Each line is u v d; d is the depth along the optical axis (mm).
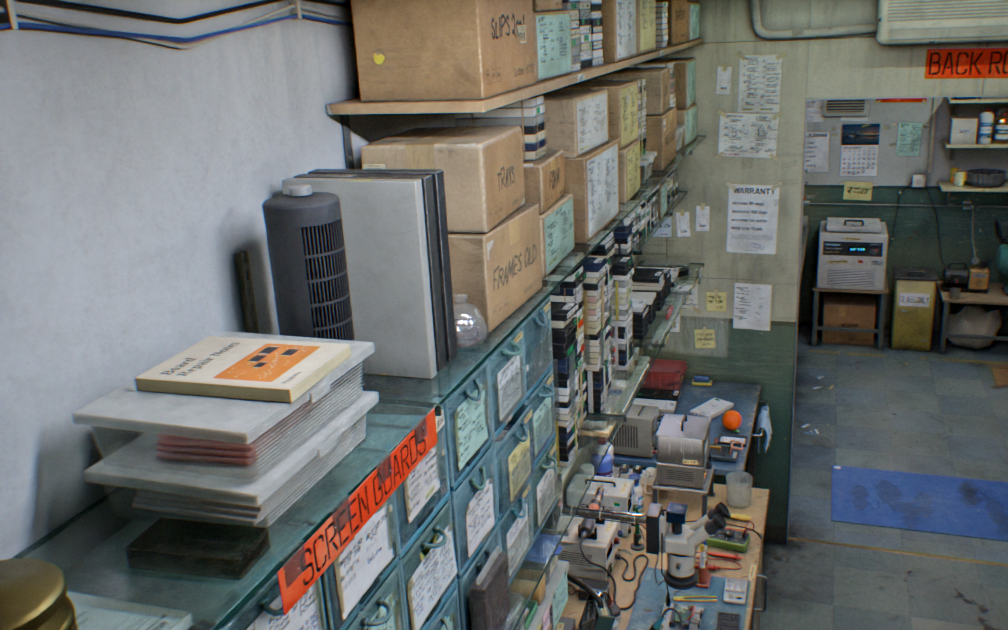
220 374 1049
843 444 5321
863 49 3631
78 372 1066
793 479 4959
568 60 1953
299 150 1483
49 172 1012
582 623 2400
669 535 2545
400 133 1701
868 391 6020
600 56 2287
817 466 5085
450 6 1452
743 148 3886
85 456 1083
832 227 6639
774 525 4364
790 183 3871
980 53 3508
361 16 1500
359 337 1417
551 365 2029
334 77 1574
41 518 1026
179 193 1215
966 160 6640
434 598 1464
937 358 6510
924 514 4564
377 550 1254
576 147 2107
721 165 3937
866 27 3563
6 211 962
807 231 6969
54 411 1036
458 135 1631
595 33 2229
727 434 3667
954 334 6537
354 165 1656
